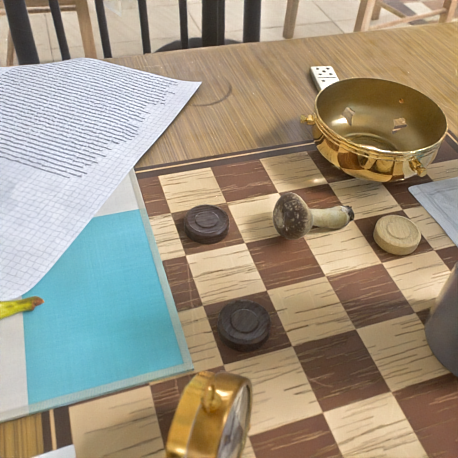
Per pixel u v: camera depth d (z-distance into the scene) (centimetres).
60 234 36.4
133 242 36.3
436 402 29.5
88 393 28.4
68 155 42.4
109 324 31.5
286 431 27.8
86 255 35.2
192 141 45.3
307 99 51.1
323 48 58.8
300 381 29.9
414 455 27.3
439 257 37.3
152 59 54.9
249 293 34.1
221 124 47.3
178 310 32.9
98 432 27.3
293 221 35.4
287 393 29.4
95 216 37.9
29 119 45.6
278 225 36.8
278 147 45.3
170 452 21.9
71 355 30.0
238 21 230.2
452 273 29.4
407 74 55.7
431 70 56.6
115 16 227.0
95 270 34.4
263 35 222.2
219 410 22.0
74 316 31.8
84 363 29.7
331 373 30.4
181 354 30.4
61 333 30.9
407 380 30.4
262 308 32.1
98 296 32.9
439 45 60.9
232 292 34.1
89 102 47.9
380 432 28.1
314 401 29.1
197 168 42.7
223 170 42.7
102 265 34.7
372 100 46.8
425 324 32.6
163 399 28.7
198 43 211.0
